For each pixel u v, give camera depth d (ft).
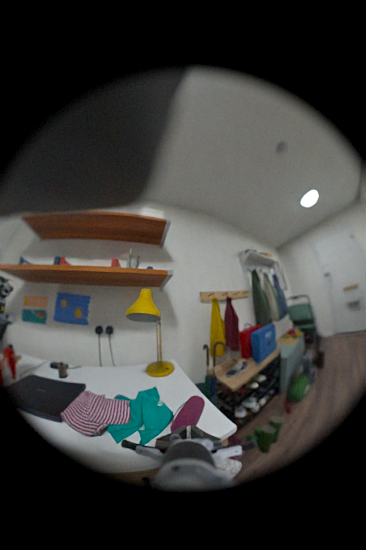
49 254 1.619
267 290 4.131
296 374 2.263
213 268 3.556
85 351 1.488
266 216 4.424
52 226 1.399
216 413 0.599
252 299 3.933
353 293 2.224
